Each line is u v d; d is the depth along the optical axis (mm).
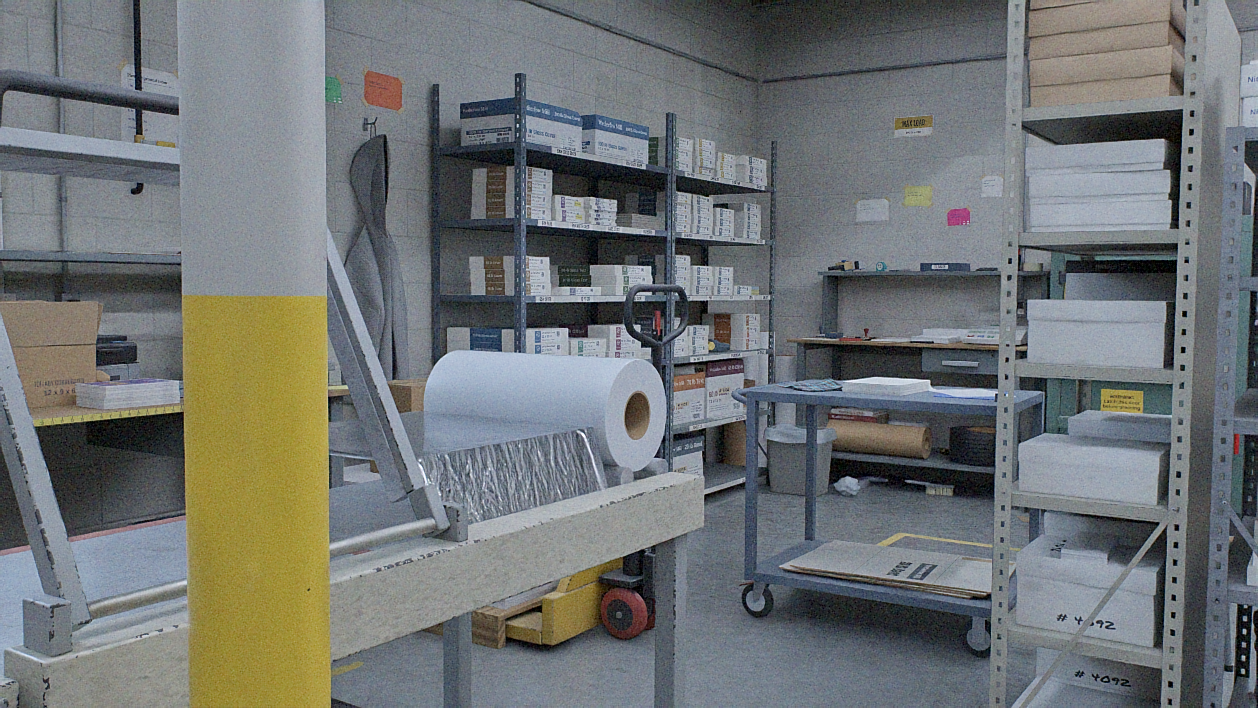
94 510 3612
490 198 4774
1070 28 2433
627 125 5359
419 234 4823
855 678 3390
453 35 4955
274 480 865
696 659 3553
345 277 1433
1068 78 2443
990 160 6660
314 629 900
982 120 6675
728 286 6258
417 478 1370
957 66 6744
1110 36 2389
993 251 6675
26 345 2848
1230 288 2276
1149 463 2393
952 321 6833
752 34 7396
